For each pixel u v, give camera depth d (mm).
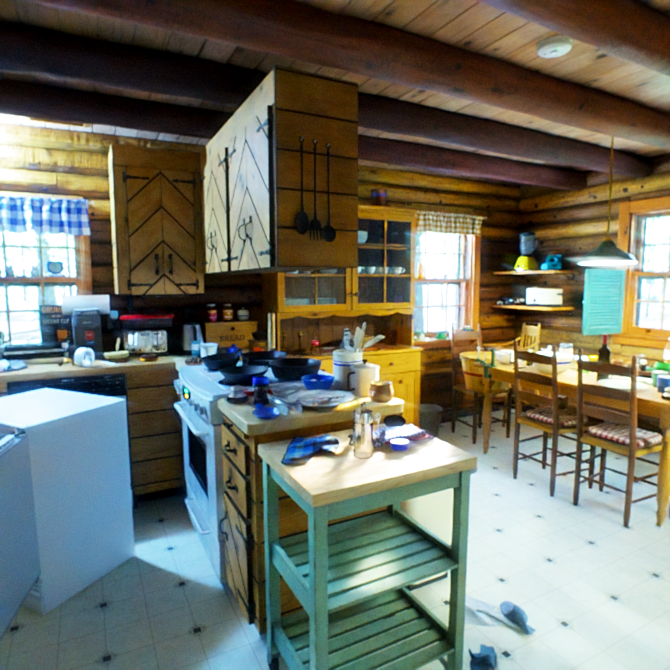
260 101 2028
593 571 2242
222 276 3611
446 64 1986
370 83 2405
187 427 2538
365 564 1487
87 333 3048
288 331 3875
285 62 2168
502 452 3862
